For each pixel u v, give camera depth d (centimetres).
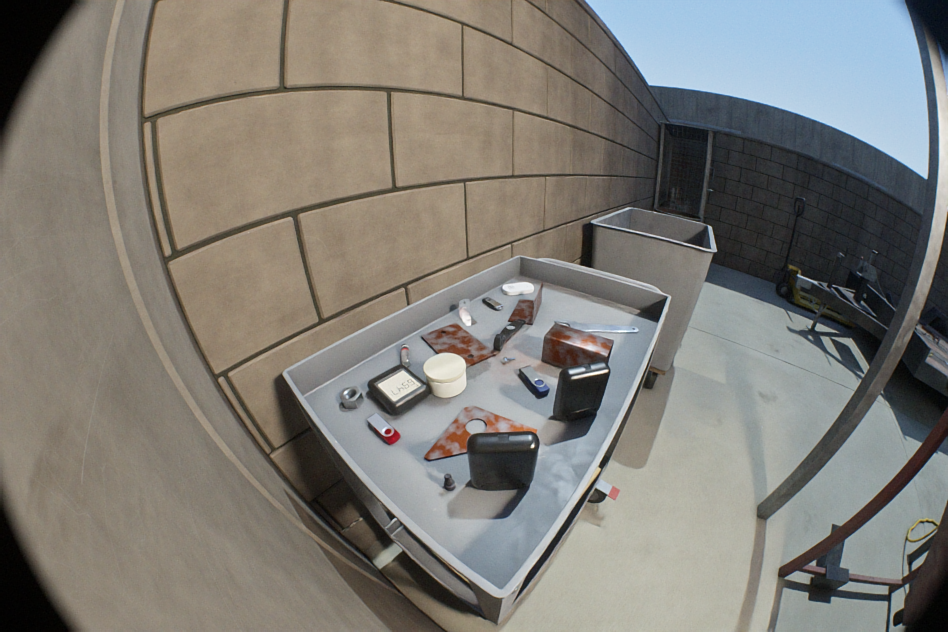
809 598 28.6
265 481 29.5
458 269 73.1
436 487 28.5
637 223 175.3
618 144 145.5
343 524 63.6
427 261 64.1
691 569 61.0
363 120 40.6
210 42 15.0
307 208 39.8
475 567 20.9
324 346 49.4
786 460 85.9
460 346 50.9
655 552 70.2
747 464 91.4
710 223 320.5
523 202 86.5
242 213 31.0
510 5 51.0
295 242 39.5
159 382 12.1
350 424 35.7
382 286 56.5
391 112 44.1
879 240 144.9
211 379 30.8
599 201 140.2
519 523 24.9
